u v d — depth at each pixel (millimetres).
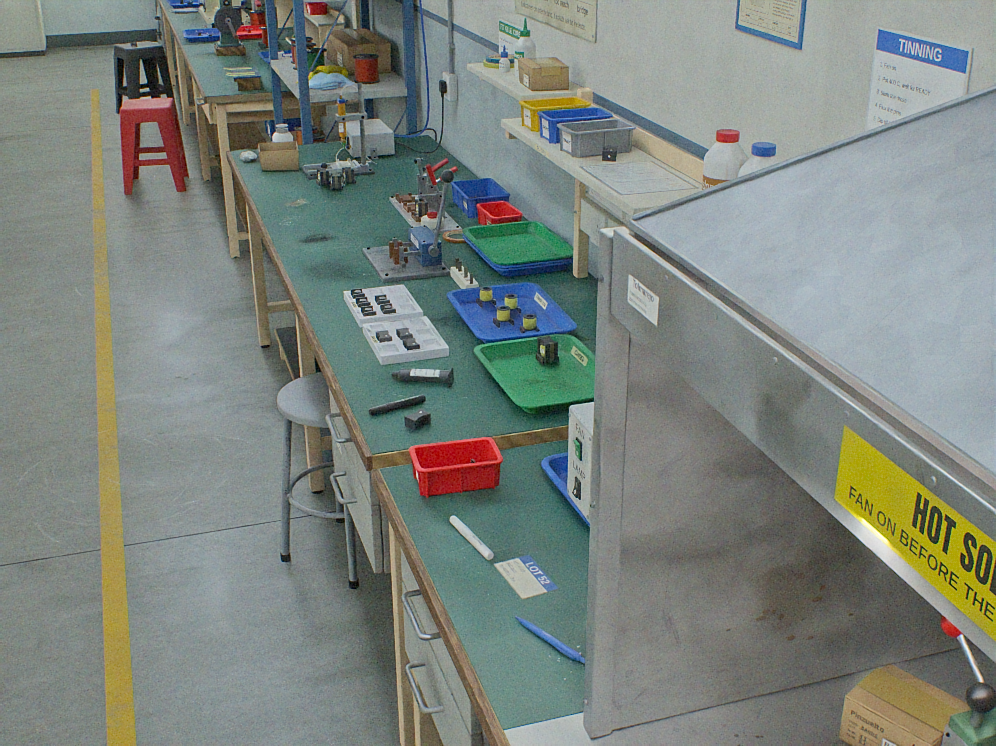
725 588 1430
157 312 4815
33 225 5915
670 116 2475
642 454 1311
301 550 3204
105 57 10509
